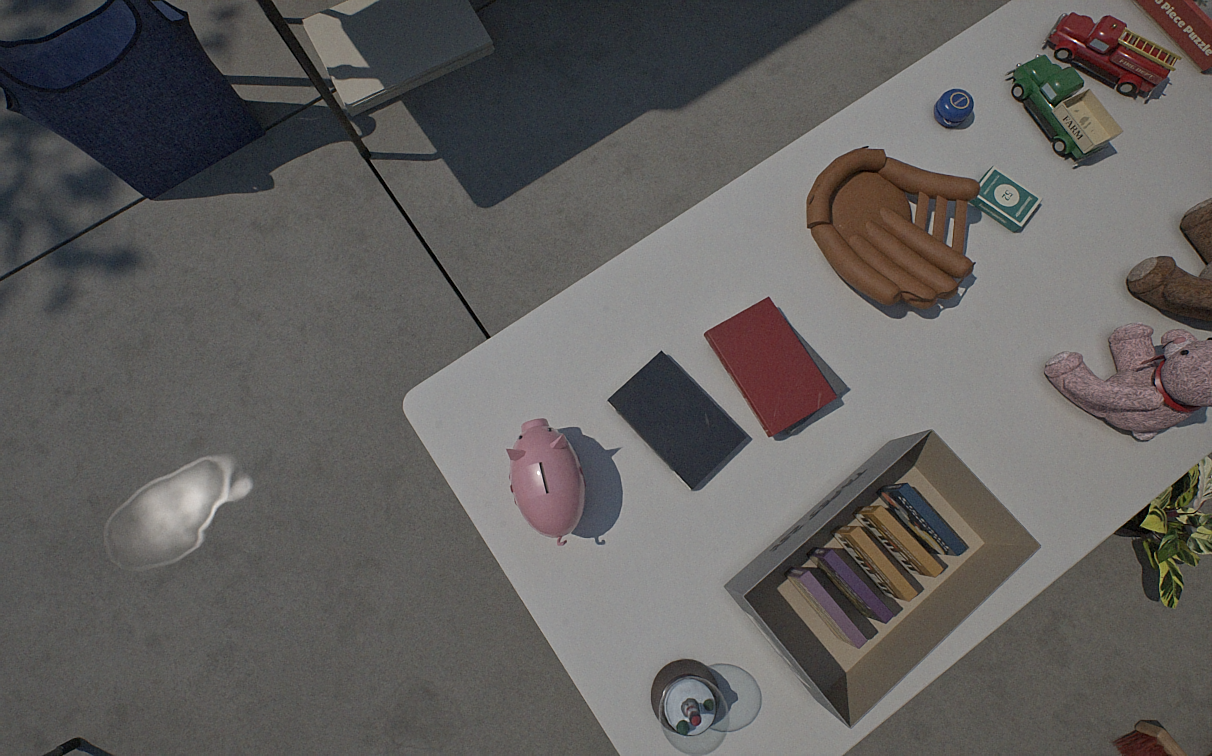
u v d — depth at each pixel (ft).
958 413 2.924
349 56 6.039
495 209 5.840
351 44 6.071
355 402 5.418
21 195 5.885
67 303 5.634
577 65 6.200
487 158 5.963
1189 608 5.013
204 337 5.557
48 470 5.289
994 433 2.901
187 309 5.619
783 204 3.174
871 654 2.631
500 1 6.378
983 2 6.362
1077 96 3.141
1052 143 3.251
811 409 2.783
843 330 3.019
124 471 5.285
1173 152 3.237
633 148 5.984
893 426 2.910
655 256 3.110
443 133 6.027
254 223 5.812
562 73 6.179
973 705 4.852
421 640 4.971
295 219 5.821
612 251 5.739
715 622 2.714
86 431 5.365
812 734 2.611
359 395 5.432
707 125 6.040
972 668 4.914
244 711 4.855
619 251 5.739
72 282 5.681
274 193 5.883
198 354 5.521
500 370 2.977
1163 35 3.402
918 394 2.945
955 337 3.009
